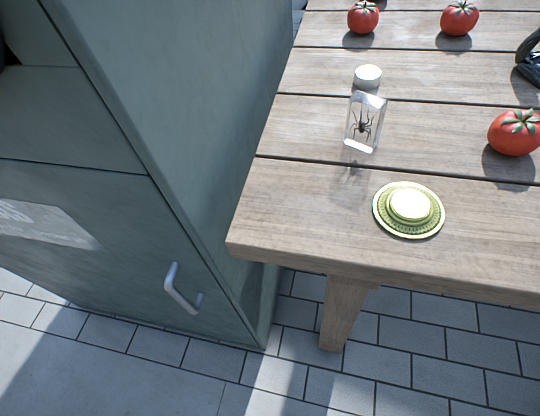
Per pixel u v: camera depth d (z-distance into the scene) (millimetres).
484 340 951
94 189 344
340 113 462
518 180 365
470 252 323
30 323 1142
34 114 257
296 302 1079
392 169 397
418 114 444
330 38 580
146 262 519
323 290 1092
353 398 905
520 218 338
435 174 387
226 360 1000
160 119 277
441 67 498
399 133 427
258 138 589
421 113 444
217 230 448
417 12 600
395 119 443
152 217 369
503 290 303
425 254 327
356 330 1007
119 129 249
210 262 449
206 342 1038
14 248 650
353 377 935
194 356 1017
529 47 439
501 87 457
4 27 191
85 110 239
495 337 952
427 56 518
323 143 432
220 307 657
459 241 331
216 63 371
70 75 212
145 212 363
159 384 982
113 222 410
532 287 297
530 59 468
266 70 579
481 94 453
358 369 945
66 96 230
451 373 913
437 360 935
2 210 470
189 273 514
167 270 529
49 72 214
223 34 378
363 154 413
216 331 909
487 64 490
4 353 1091
